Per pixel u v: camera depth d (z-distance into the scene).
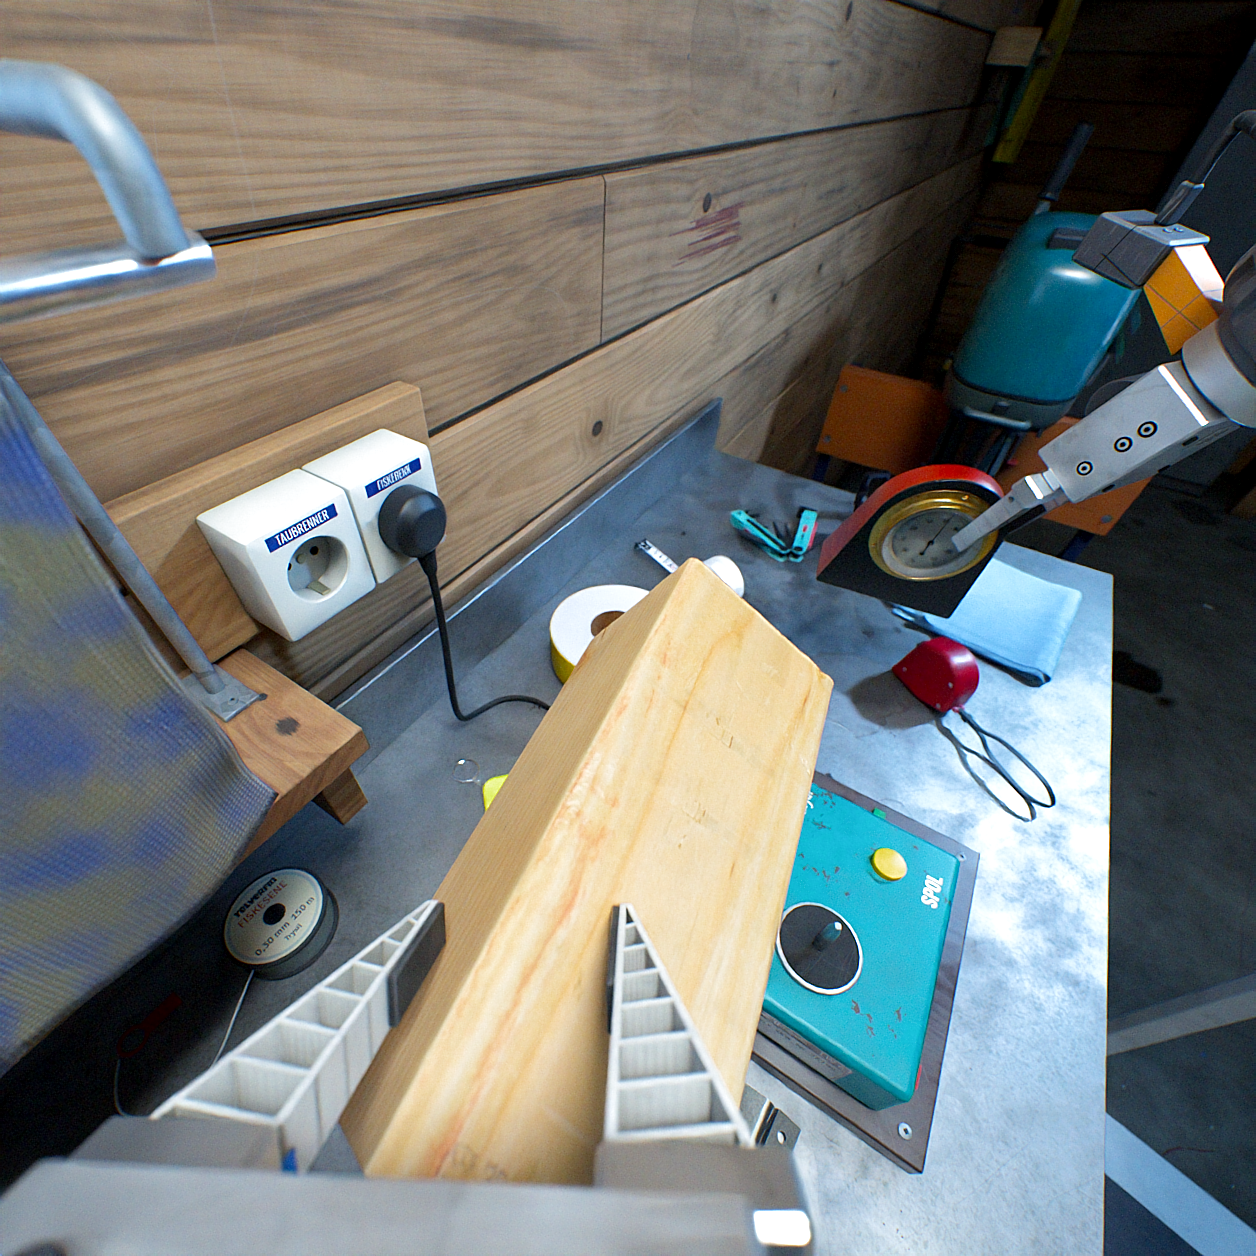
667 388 0.755
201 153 0.258
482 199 0.397
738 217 0.725
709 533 0.787
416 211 0.360
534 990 0.136
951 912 0.425
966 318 3.072
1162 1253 0.763
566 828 0.157
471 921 0.158
